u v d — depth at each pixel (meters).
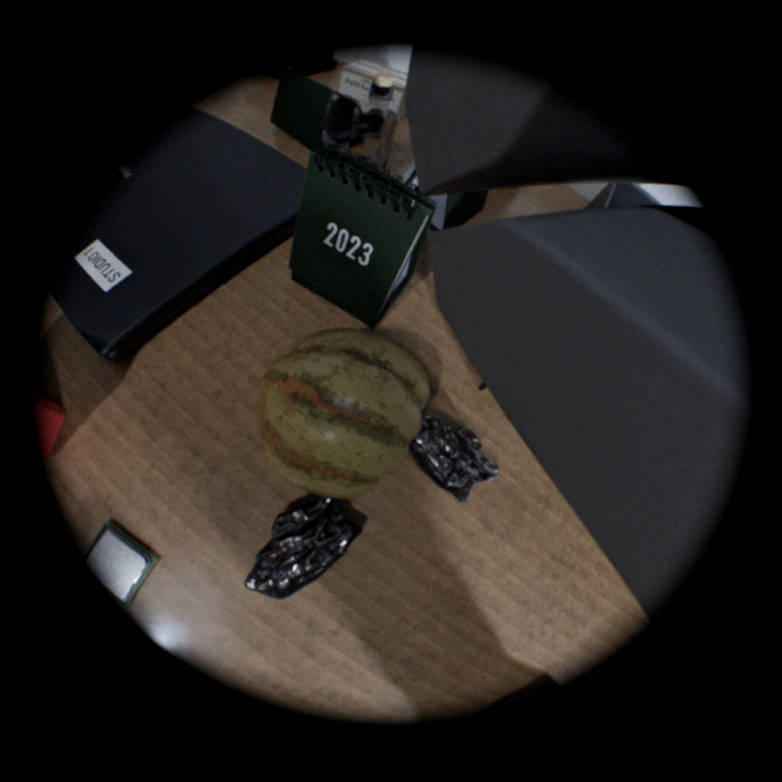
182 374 0.199
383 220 0.173
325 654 0.164
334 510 0.182
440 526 0.205
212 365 0.206
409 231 0.172
